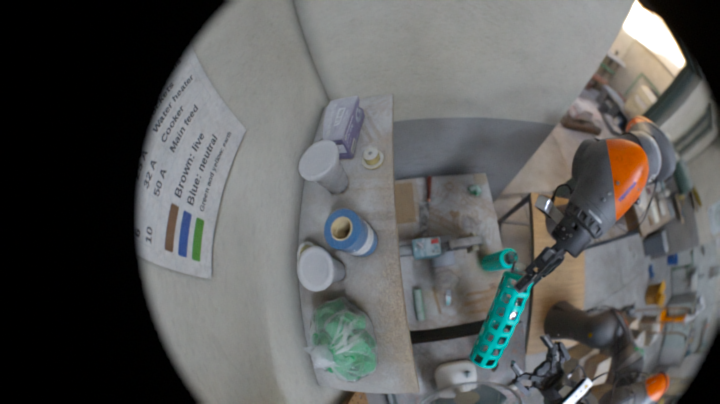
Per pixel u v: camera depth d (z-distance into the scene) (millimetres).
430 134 670
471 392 372
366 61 341
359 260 292
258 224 189
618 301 1489
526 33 279
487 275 781
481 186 909
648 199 959
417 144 717
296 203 299
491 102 536
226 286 108
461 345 631
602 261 1644
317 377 214
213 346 52
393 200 327
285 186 263
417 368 590
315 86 332
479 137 716
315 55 273
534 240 962
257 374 96
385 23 250
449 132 672
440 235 823
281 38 143
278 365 144
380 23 247
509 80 444
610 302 1489
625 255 1684
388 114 391
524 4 194
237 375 63
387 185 335
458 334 746
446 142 729
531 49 326
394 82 427
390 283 284
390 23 253
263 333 146
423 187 888
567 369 1193
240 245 147
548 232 977
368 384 224
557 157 2027
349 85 399
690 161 682
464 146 767
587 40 236
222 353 60
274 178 230
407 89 459
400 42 309
